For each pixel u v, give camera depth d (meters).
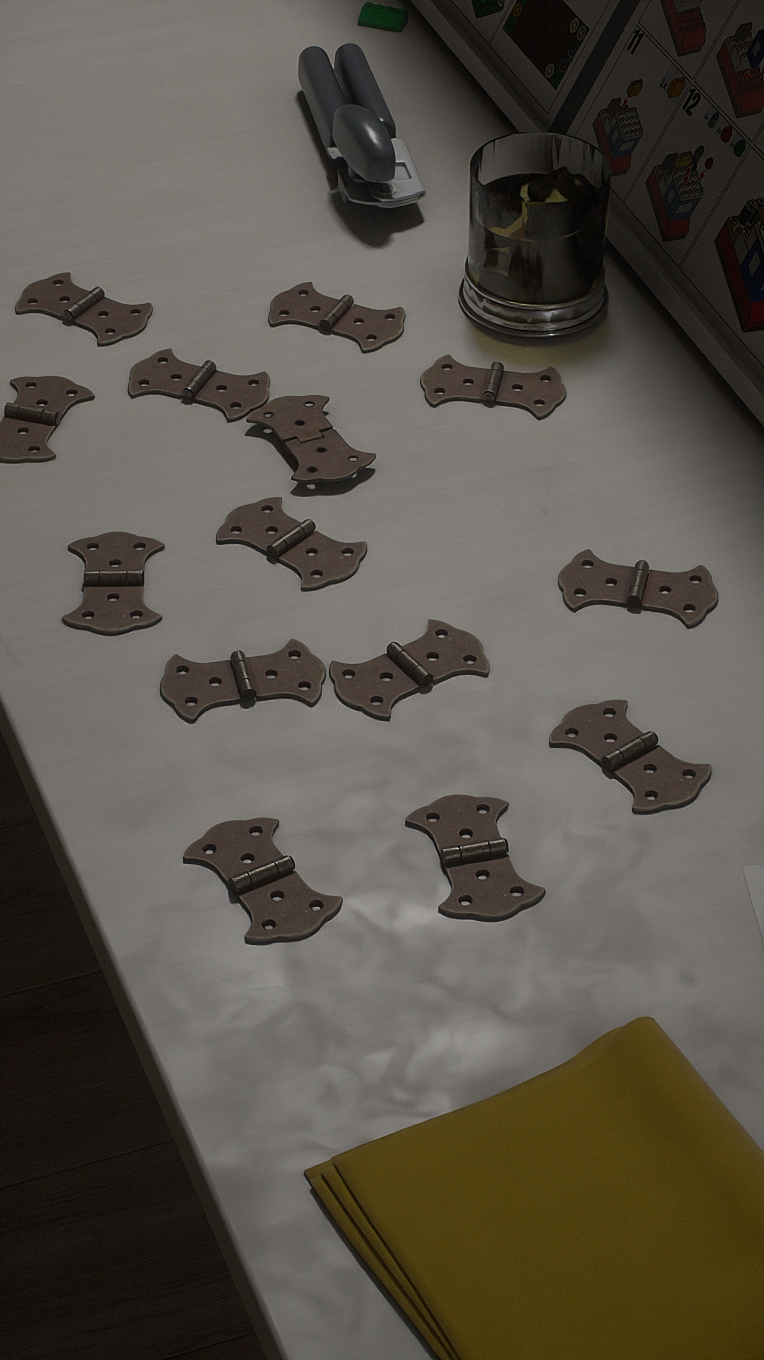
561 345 1.701
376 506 1.577
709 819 1.388
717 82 1.726
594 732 1.432
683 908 1.341
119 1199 2.145
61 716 1.440
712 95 1.728
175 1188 2.154
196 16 2.011
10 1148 2.182
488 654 1.481
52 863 2.420
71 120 1.898
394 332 1.705
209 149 1.871
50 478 1.593
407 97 1.927
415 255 1.775
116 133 1.885
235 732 1.432
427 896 1.345
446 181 1.844
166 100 1.920
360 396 1.658
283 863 1.350
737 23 1.719
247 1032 1.278
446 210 1.816
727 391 1.666
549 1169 1.212
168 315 1.720
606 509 1.578
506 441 1.625
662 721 1.443
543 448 1.621
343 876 1.355
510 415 1.645
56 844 1.383
